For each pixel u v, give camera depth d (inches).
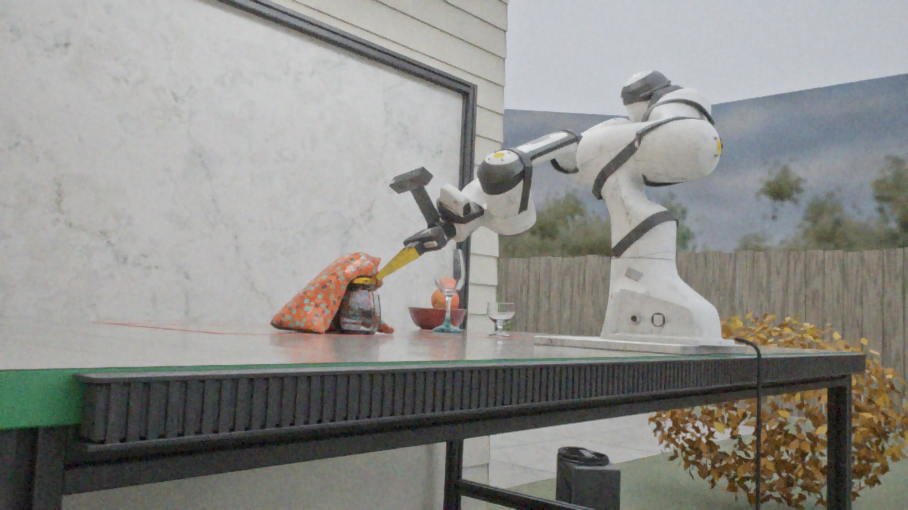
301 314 53.14
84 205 68.07
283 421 21.29
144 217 72.24
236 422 20.19
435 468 104.94
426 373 25.78
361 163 93.16
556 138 60.87
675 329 47.94
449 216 60.00
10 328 38.88
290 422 21.62
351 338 46.72
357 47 90.99
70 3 67.51
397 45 101.63
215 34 78.36
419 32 104.67
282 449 23.12
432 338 54.12
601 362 34.32
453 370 26.71
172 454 20.64
